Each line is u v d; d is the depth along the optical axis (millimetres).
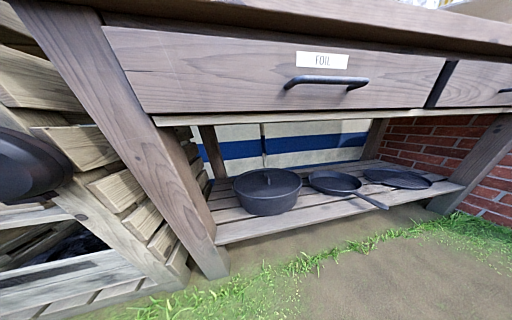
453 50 257
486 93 310
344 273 448
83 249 379
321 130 1036
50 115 186
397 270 450
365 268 460
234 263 495
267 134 923
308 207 512
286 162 1097
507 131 477
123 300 381
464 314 344
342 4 160
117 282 372
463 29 211
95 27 139
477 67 268
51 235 434
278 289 412
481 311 348
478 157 546
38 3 124
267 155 1002
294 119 245
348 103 237
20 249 419
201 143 812
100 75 156
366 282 420
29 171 142
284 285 422
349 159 1248
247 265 486
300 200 540
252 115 224
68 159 170
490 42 235
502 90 312
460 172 599
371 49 219
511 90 303
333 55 194
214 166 747
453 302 367
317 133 1040
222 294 390
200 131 641
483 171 544
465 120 638
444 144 718
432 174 728
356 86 205
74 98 203
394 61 221
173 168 230
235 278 438
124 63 148
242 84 184
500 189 583
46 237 468
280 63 183
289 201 433
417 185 609
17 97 149
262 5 144
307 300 384
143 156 209
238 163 953
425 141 789
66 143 184
